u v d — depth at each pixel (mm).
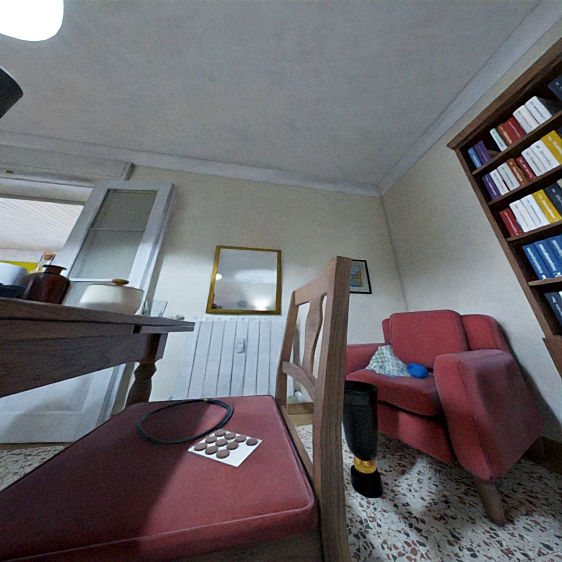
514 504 620
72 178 1624
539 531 538
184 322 653
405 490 673
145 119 1483
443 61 1157
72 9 973
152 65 1179
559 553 485
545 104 796
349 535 525
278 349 1317
